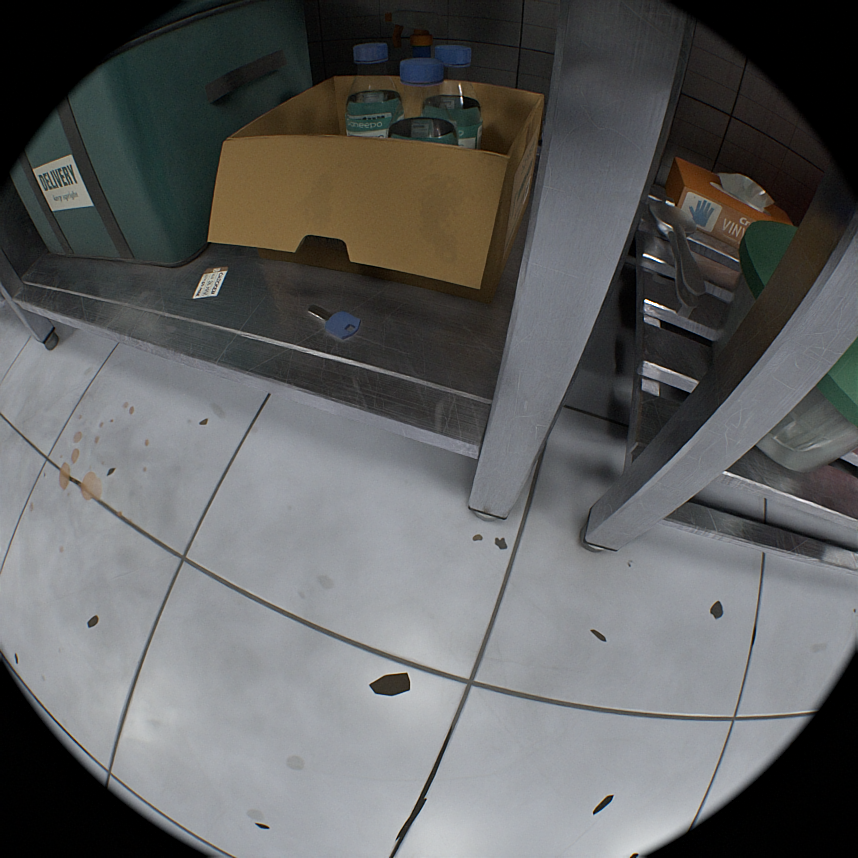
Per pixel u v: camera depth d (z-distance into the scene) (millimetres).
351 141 276
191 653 369
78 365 568
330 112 422
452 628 395
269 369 351
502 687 363
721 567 410
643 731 324
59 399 534
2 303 700
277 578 418
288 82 429
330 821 281
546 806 289
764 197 441
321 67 642
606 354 562
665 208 474
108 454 486
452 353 357
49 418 515
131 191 330
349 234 306
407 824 283
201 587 408
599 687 356
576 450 491
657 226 474
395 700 357
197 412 518
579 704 349
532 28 476
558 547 435
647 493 285
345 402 335
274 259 423
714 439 210
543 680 365
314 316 380
